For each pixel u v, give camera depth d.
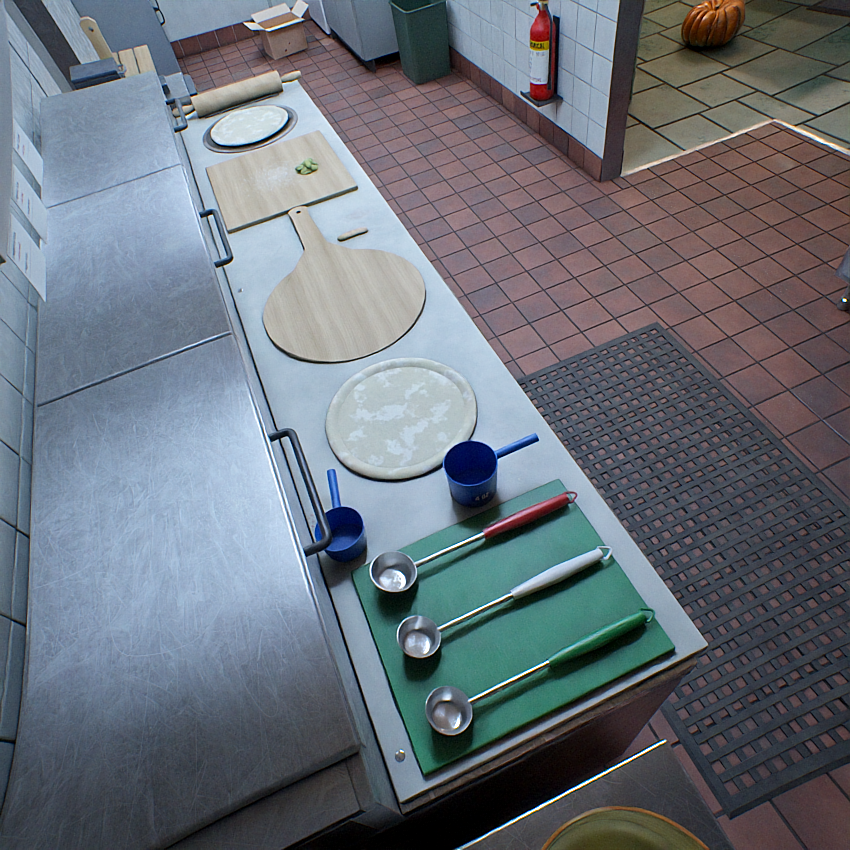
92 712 0.693
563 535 0.926
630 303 2.536
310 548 0.801
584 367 2.344
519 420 1.088
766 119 3.285
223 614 0.747
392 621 0.878
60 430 0.987
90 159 1.614
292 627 0.725
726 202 2.878
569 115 3.133
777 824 1.410
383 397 1.161
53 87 2.348
